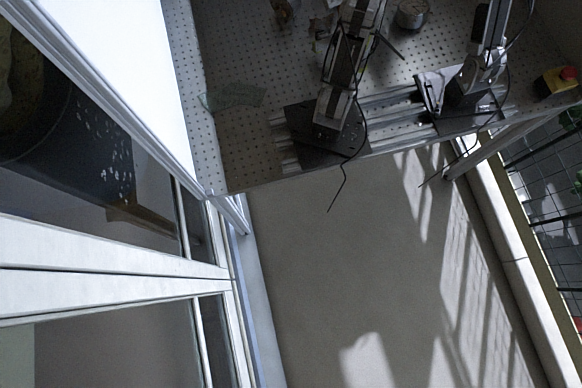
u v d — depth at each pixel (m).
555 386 1.402
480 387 1.441
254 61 0.986
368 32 0.594
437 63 0.978
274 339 1.502
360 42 0.634
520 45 0.992
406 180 1.694
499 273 1.567
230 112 0.943
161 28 0.946
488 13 0.698
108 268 0.479
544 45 0.995
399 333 1.503
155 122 0.627
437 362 1.469
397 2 1.038
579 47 0.928
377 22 0.587
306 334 1.506
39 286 0.338
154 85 0.693
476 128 0.921
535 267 1.401
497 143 1.260
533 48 0.988
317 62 0.983
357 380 1.454
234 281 1.510
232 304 1.417
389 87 0.923
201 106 0.948
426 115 0.933
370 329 1.509
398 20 0.989
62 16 0.361
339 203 1.666
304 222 1.642
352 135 0.869
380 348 1.487
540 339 1.428
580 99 0.926
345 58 0.668
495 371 1.457
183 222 0.972
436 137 0.915
